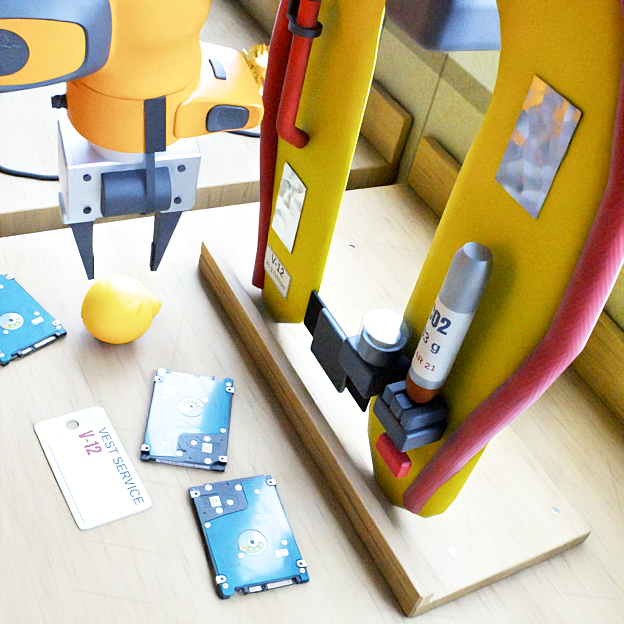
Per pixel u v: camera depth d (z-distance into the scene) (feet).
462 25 1.632
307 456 2.348
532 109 1.517
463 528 2.193
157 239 2.245
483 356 1.773
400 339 1.985
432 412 1.863
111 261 2.791
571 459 2.538
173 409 2.347
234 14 4.492
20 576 1.896
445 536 2.162
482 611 2.079
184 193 2.047
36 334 2.448
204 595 1.964
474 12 1.624
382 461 2.208
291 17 2.054
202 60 1.867
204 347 2.583
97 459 2.185
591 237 1.427
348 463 2.215
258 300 2.706
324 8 2.084
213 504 2.140
